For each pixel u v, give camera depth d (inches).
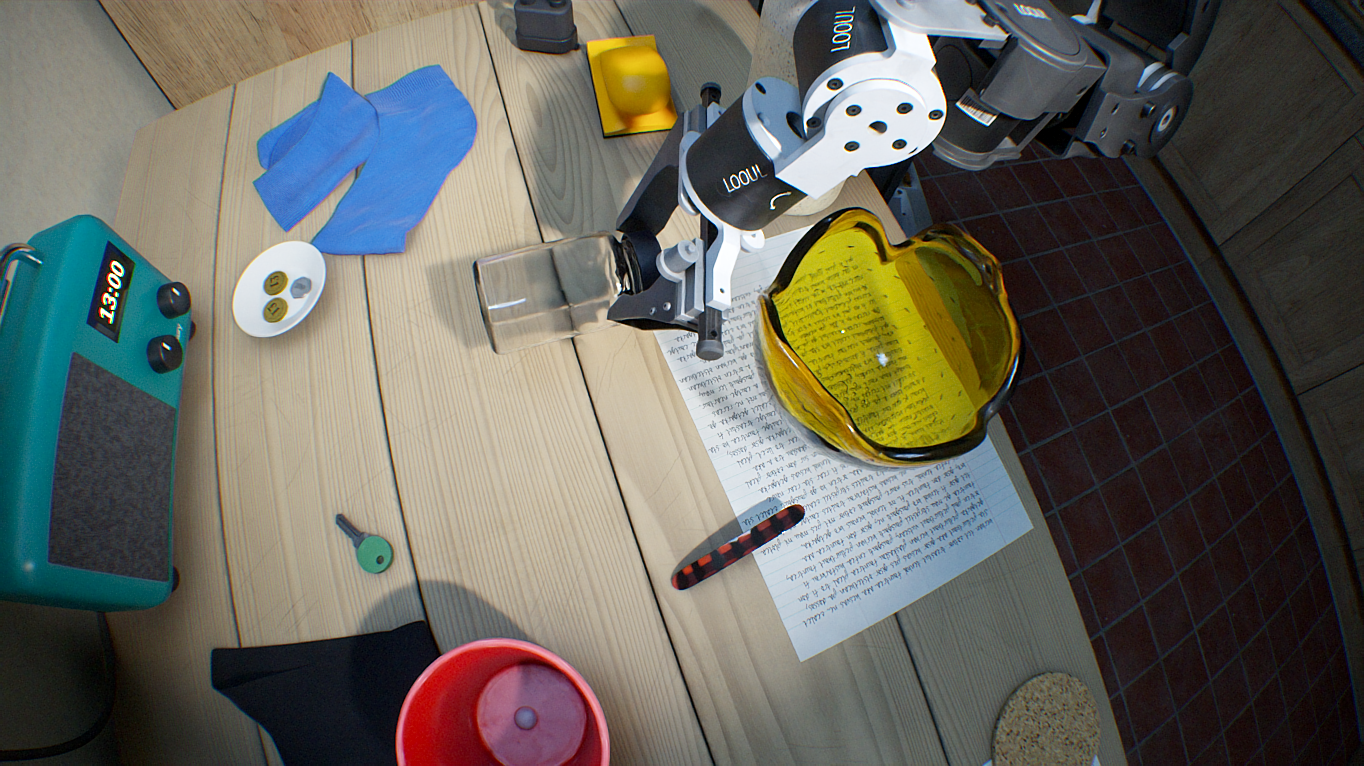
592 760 10.64
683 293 10.96
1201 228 54.89
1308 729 38.13
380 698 12.84
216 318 16.36
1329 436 41.72
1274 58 36.01
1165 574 44.35
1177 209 57.51
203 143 19.02
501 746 12.63
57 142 15.10
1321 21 28.77
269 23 22.44
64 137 15.54
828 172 8.89
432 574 14.24
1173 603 43.36
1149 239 58.36
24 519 8.18
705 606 14.38
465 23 21.55
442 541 14.55
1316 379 42.43
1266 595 43.66
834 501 15.45
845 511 15.37
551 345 16.57
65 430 9.58
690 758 13.06
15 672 9.56
